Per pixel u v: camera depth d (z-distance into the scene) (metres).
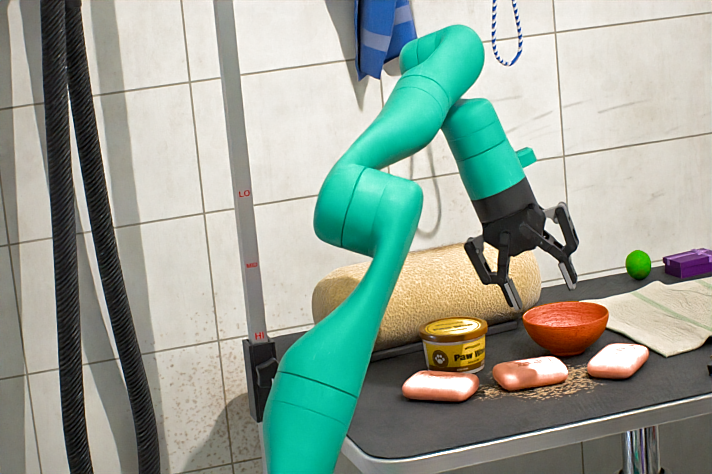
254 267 2.490
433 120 2.081
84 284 2.707
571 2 2.875
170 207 2.728
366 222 1.923
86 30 2.637
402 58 2.200
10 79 2.615
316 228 1.947
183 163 2.722
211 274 2.768
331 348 1.895
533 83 2.880
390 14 2.697
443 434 2.230
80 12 2.543
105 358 2.739
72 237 2.526
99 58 2.651
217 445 2.822
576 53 2.894
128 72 2.669
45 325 2.699
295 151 2.774
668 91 2.959
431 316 2.552
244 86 2.730
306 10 2.738
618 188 2.963
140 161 2.700
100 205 2.602
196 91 2.707
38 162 2.651
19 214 2.656
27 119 2.634
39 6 2.609
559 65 2.888
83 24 2.634
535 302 2.641
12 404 2.705
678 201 3.003
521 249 2.236
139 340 2.751
